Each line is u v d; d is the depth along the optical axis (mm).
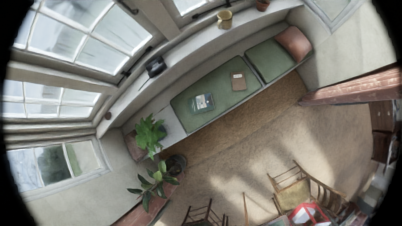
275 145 1188
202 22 542
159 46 583
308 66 873
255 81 807
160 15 375
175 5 396
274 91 1207
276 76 768
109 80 573
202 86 890
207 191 1356
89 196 406
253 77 811
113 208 520
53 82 204
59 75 221
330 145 948
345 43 270
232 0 478
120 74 603
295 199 696
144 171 1124
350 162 729
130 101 690
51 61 152
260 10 496
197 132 1405
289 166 1122
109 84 574
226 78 851
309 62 824
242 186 1256
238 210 1243
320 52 599
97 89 505
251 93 814
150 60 621
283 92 1179
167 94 1021
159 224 1551
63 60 218
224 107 852
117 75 591
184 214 1426
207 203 1349
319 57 645
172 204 1475
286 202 714
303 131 1098
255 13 514
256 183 1216
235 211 1251
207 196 1353
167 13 383
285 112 1170
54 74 190
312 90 995
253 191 1217
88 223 233
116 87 631
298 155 1099
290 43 631
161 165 1038
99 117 743
